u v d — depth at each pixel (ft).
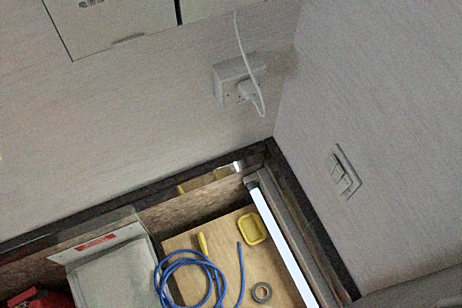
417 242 1.664
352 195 2.157
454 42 1.075
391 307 1.323
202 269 3.564
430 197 1.467
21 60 1.410
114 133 2.140
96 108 1.883
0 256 2.605
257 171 3.476
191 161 2.899
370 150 1.798
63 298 3.844
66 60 1.527
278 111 2.818
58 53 1.475
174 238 3.704
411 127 1.437
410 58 1.296
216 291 3.466
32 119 1.724
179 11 1.390
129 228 3.333
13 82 1.482
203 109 2.349
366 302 1.914
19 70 1.446
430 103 1.283
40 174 2.138
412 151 1.484
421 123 1.370
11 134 1.737
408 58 1.307
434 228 1.505
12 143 1.795
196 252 3.610
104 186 2.621
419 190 1.525
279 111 2.798
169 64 1.855
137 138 2.293
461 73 1.095
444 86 1.187
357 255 2.380
